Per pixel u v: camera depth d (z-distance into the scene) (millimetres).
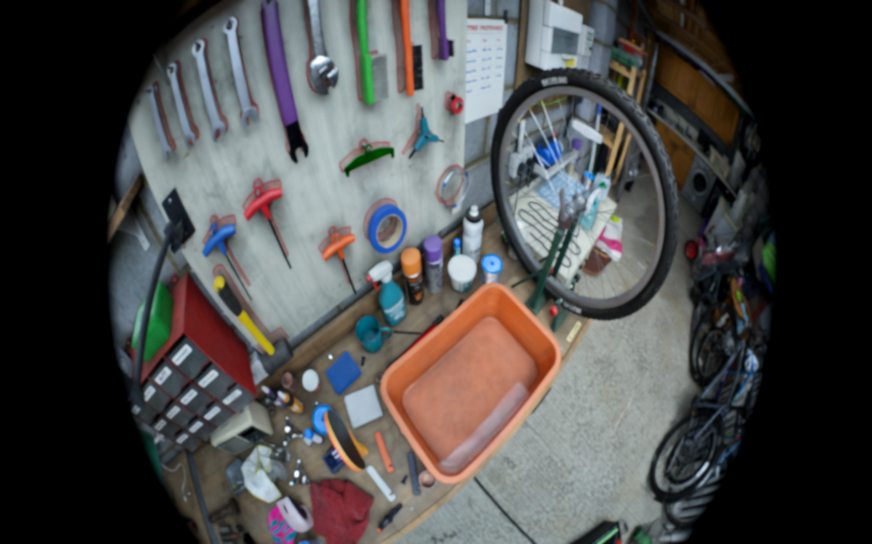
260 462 540
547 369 679
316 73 347
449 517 1118
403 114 565
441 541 1020
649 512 804
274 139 384
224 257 402
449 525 1086
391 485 582
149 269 250
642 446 1160
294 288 593
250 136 342
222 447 464
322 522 472
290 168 441
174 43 115
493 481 1243
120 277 161
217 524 321
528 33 677
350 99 457
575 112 1264
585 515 988
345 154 520
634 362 1574
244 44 238
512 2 584
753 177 1236
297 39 308
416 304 927
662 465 996
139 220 196
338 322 805
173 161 223
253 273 480
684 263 2131
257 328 506
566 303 785
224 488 437
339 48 376
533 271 876
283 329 623
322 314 712
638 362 1566
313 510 495
